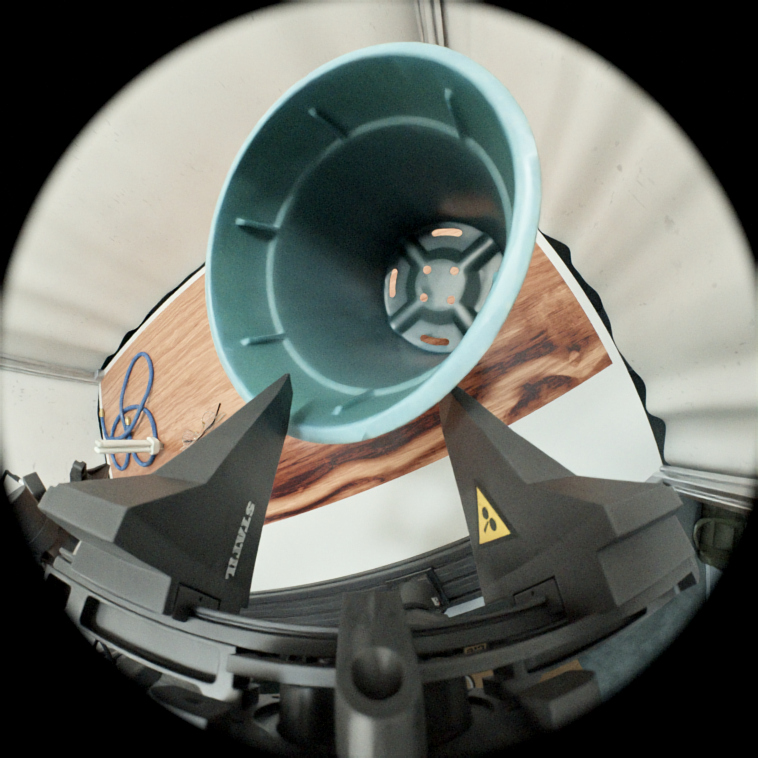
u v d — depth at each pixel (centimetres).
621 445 29.9
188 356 48.3
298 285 17.2
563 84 15.2
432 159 11.8
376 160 12.9
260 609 34.4
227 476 5.6
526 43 14.1
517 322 35.9
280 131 9.7
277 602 34.5
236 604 5.3
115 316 47.7
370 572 33.9
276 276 15.7
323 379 14.1
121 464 50.6
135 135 20.3
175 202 35.4
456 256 20.1
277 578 37.7
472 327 5.8
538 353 34.7
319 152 11.8
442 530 34.0
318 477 38.7
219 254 12.8
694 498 18.7
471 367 5.9
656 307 22.0
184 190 34.7
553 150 25.1
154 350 51.8
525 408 34.1
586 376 32.6
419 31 20.2
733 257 9.6
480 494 7.3
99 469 28.2
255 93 24.9
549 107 19.3
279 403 8.6
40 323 32.3
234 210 12.2
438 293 21.3
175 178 31.5
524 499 5.3
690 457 21.9
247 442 6.6
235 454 6.0
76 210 22.4
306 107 8.6
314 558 37.0
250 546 6.7
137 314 52.7
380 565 34.9
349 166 13.2
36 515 13.1
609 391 31.5
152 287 49.6
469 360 5.9
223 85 21.1
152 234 37.6
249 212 12.9
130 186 26.9
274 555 38.4
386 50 5.1
